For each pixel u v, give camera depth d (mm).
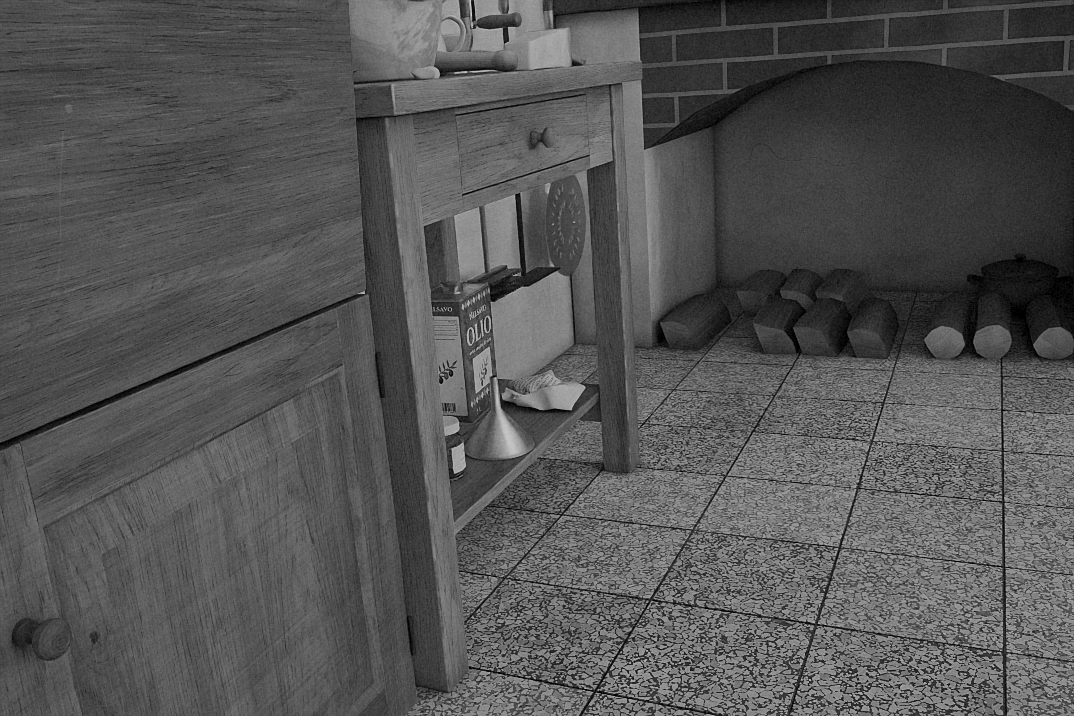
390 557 1120
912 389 2419
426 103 1185
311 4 930
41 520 696
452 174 1325
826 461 2043
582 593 1611
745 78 2608
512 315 2617
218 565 865
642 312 2905
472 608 1590
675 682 1363
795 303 3015
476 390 1915
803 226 3422
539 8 2682
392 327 1243
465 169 1357
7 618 674
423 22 1358
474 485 1625
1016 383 2406
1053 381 2400
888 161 3256
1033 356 2592
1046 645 1381
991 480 1899
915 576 1584
